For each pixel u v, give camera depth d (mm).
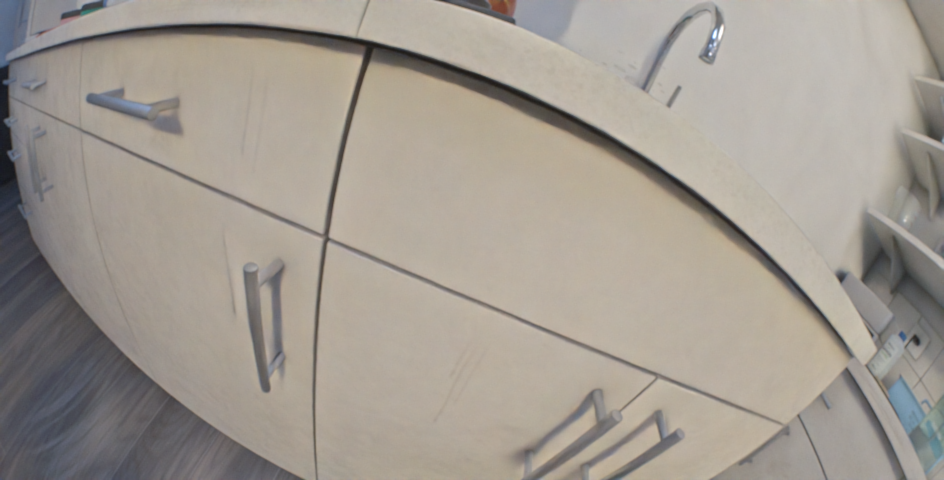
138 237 267
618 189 170
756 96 448
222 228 234
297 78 160
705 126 528
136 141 194
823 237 554
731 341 211
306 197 206
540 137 163
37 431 241
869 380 269
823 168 461
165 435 536
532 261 206
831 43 266
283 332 292
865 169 391
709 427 276
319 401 352
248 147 189
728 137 524
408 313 247
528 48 122
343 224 214
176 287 298
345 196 202
